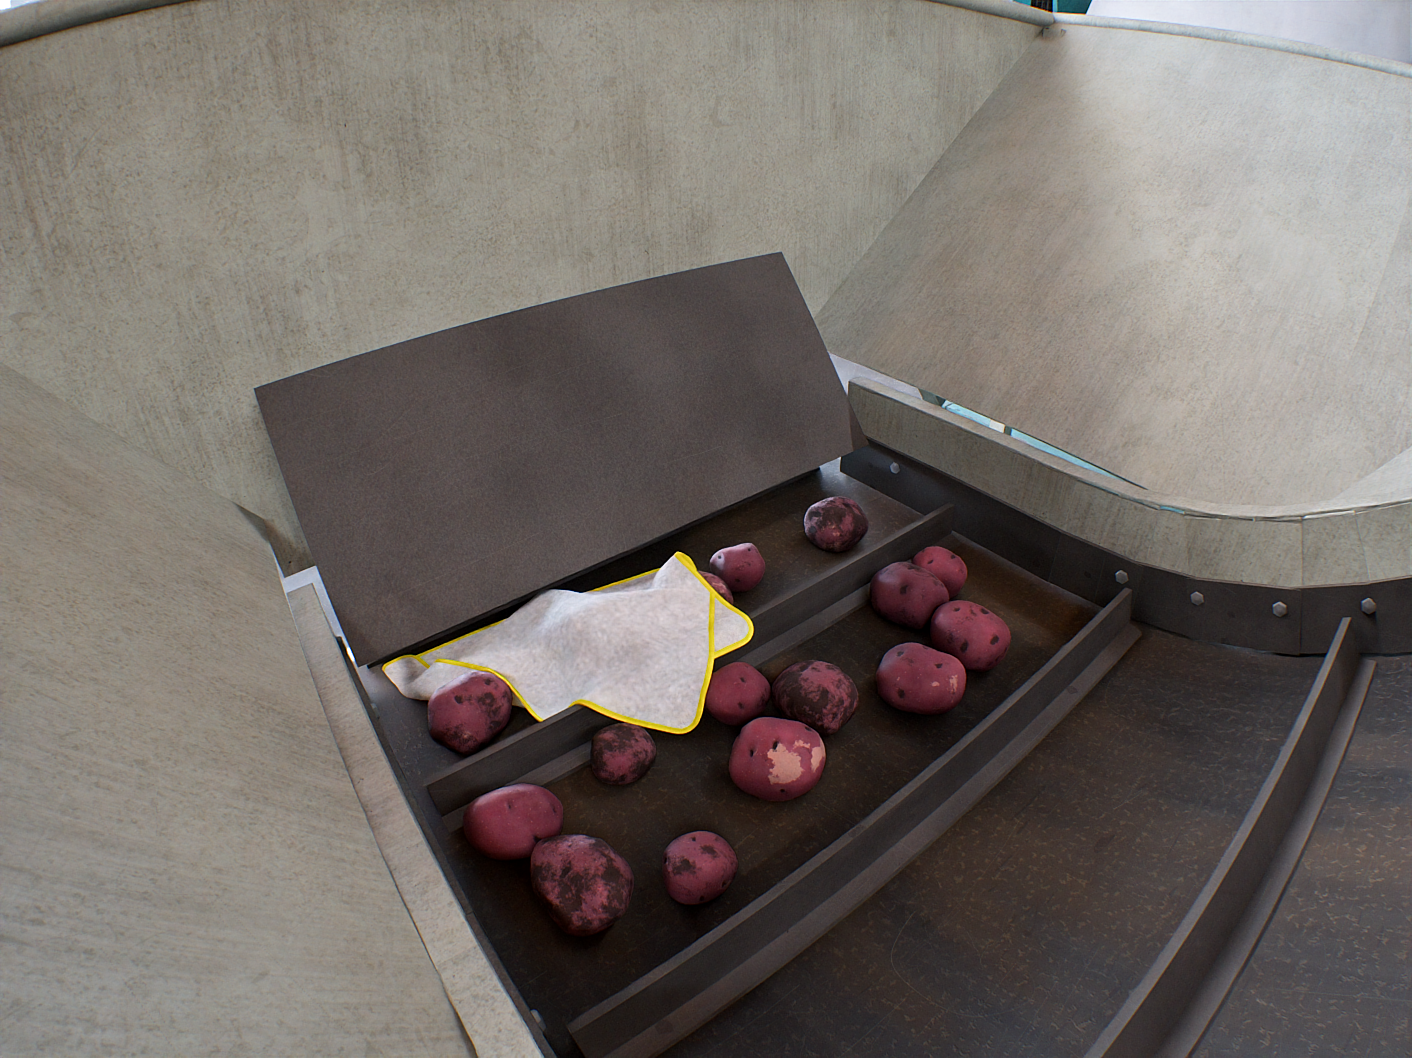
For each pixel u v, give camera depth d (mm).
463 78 618
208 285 567
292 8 495
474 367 743
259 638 491
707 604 724
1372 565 480
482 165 674
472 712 624
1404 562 454
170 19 438
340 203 608
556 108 688
